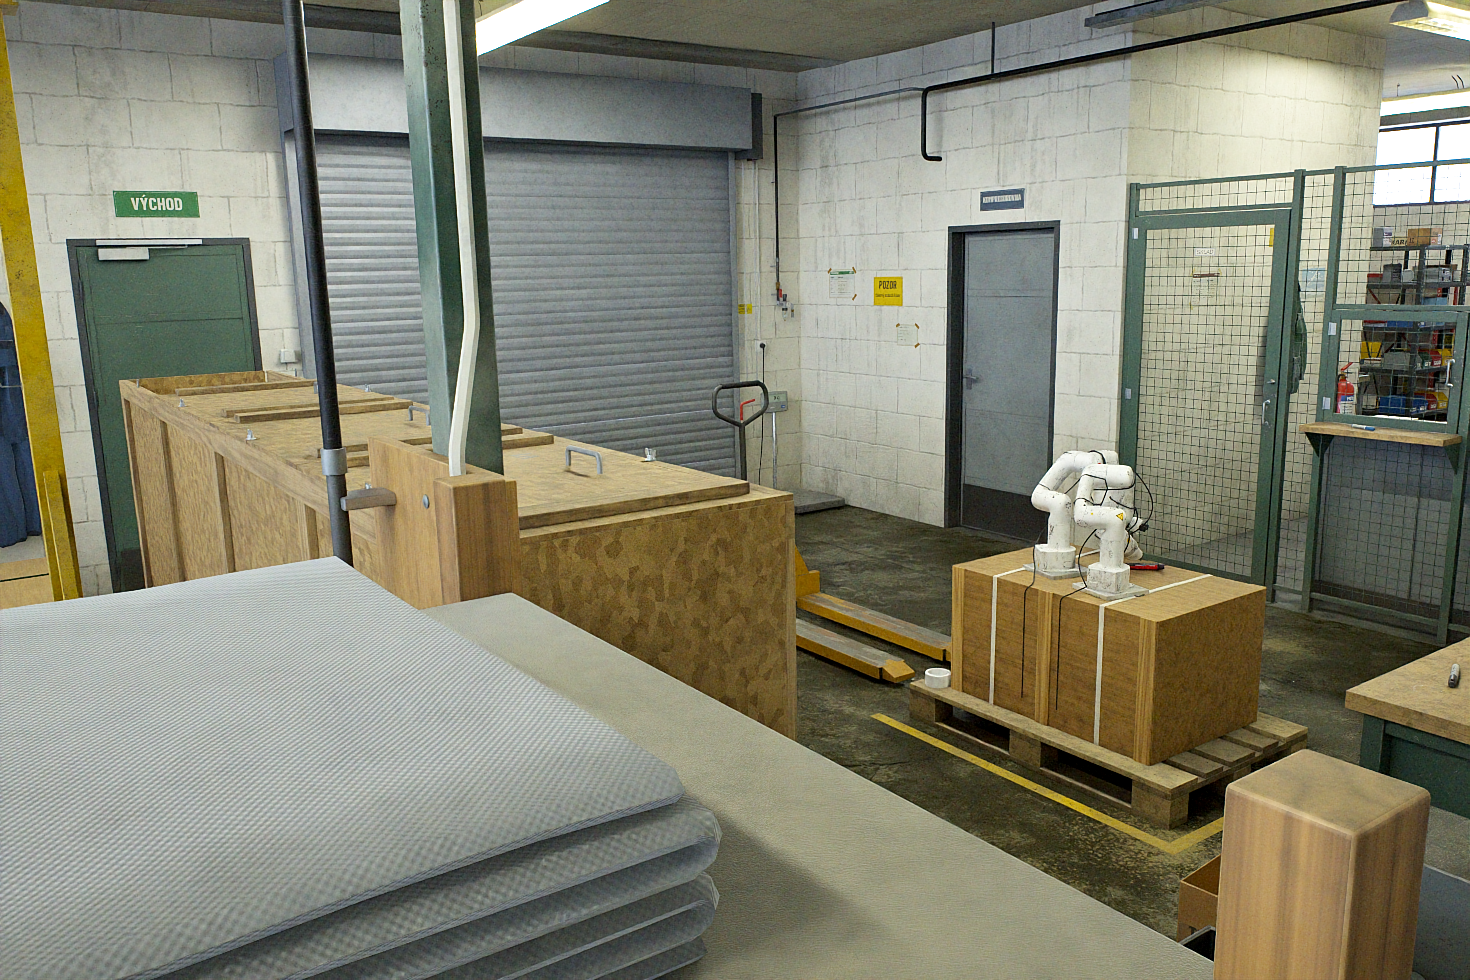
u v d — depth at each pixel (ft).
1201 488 23.585
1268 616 18.976
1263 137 22.993
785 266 28.613
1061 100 21.711
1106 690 12.769
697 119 25.430
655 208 26.181
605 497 6.379
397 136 22.404
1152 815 12.112
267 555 9.722
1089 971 1.469
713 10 21.033
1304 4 21.252
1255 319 23.787
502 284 24.316
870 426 27.467
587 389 25.794
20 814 1.349
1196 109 21.633
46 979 1.043
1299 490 25.792
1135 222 20.826
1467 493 17.714
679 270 26.742
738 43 24.012
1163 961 1.486
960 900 1.640
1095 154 21.248
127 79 19.943
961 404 25.349
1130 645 12.420
